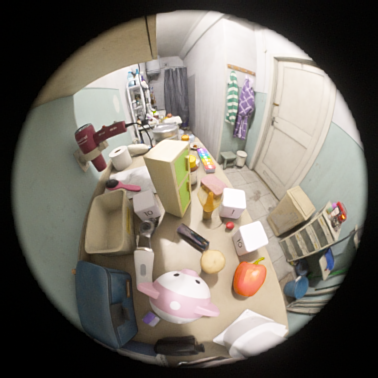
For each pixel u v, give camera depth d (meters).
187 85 2.207
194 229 0.303
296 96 0.495
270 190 1.477
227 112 1.258
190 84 2.062
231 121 1.305
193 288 0.125
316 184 0.607
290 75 0.359
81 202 0.269
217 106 1.343
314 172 0.614
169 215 0.337
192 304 0.100
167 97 2.395
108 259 0.228
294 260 0.658
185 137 0.520
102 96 0.354
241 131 1.439
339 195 0.301
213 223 0.313
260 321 0.069
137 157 0.595
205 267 0.156
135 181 0.441
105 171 0.456
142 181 0.439
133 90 0.892
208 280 0.204
